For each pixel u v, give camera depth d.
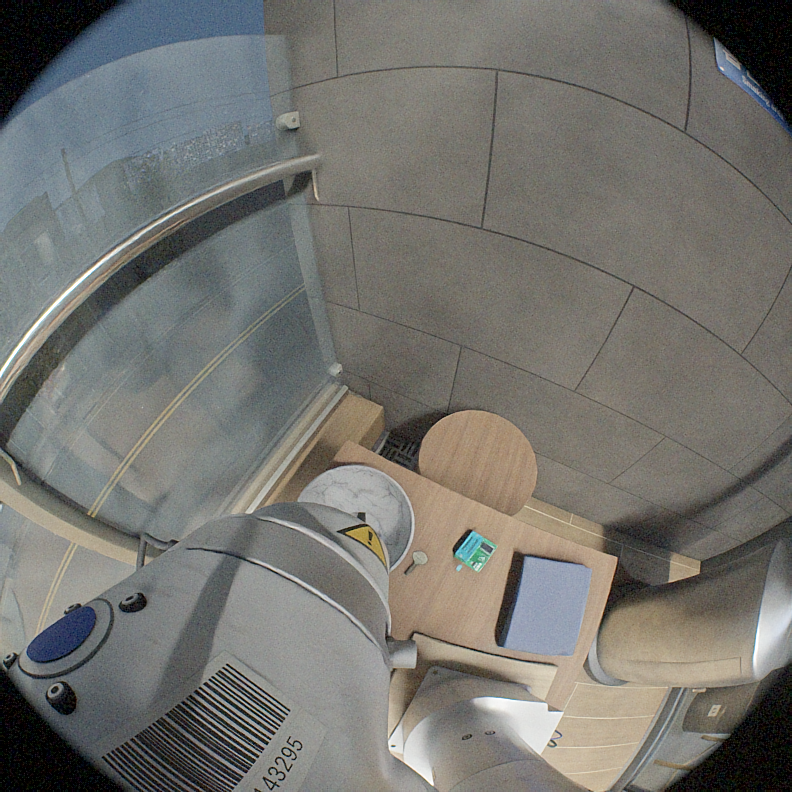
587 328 0.492
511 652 0.235
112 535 0.360
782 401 0.226
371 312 0.781
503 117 0.296
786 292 0.137
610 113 0.200
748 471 0.372
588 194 0.322
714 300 0.280
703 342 0.339
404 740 0.134
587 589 0.252
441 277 0.594
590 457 0.729
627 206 0.295
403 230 0.551
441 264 0.570
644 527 0.799
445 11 0.162
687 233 0.251
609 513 0.860
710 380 0.366
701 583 0.355
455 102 0.307
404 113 0.355
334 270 0.729
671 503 0.641
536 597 0.255
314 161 0.482
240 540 0.059
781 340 0.186
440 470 0.670
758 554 0.207
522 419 0.778
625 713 0.377
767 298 0.183
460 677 0.213
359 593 0.064
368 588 0.069
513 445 0.703
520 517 1.003
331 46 0.265
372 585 0.074
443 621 0.268
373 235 0.594
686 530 0.665
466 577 0.300
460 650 0.238
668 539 0.759
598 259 0.389
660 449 0.557
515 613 0.246
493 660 0.225
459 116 0.325
